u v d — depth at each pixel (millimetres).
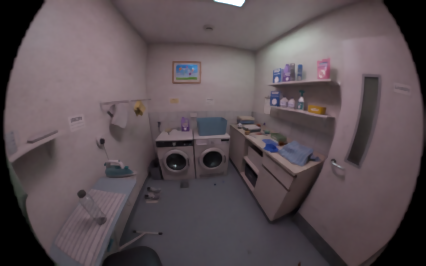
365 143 423
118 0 455
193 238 858
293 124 1294
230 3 762
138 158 1439
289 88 1311
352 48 347
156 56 1673
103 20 466
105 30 546
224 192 1574
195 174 1997
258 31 1251
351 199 389
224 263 598
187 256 653
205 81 2002
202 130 1711
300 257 483
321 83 755
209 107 2161
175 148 1615
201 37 1553
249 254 667
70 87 370
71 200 288
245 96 2249
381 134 245
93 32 423
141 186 1383
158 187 1571
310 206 768
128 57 1070
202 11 910
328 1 325
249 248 731
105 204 396
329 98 768
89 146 571
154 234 824
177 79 1877
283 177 875
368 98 380
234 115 2315
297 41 994
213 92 2093
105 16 464
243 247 751
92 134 615
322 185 697
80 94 472
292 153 981
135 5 615
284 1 582
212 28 1245
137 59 1317
